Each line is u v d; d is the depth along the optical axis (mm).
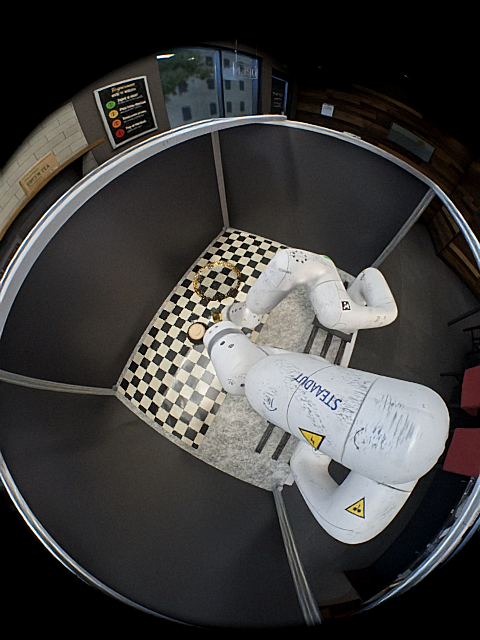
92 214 245
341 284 324
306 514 939
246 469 506
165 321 676
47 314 238
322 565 629
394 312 354
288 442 538
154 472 315
